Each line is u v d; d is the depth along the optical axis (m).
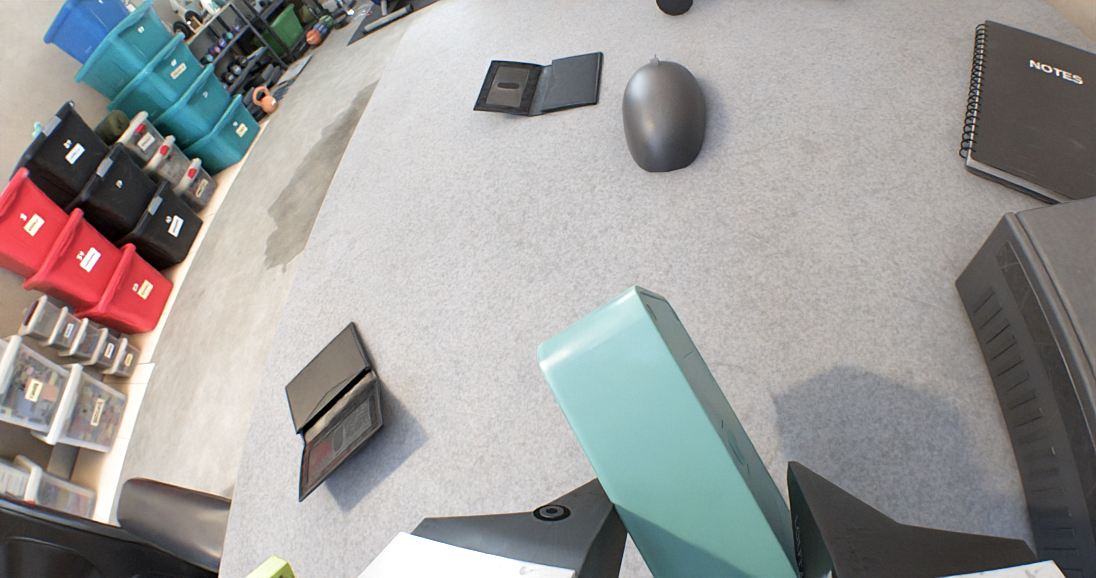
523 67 0.400
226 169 2.661
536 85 0.388
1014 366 0.132
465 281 0.293
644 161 0.285
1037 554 0.106
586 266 0.267
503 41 0.467
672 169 0.282
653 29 0.383
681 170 0.281
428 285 0.303
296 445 0.268
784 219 0.237
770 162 0.261
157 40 1.962
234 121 2.536
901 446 0.158
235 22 3.231
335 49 3.122
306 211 1.872
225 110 2.483
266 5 3.186
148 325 1.893
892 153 0.233
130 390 1.735
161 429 1.479
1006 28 0.234
